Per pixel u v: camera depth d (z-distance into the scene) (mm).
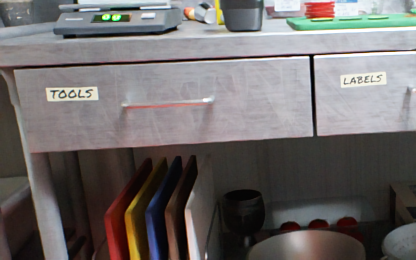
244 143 1889
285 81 1083
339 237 1570
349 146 1939
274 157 1916
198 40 1039
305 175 1948
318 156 1935
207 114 1081
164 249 1317
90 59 1025
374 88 1109
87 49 1019
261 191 1942
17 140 1792
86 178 1854
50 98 1036
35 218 1869
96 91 1043
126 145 1078
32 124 1045
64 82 1032
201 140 1094
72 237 1770
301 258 1577
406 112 1131
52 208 1133
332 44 1073
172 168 1506
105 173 1857
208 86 1067
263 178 1929
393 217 1918
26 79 1022
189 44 1039
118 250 1238
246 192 1825
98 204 1883
